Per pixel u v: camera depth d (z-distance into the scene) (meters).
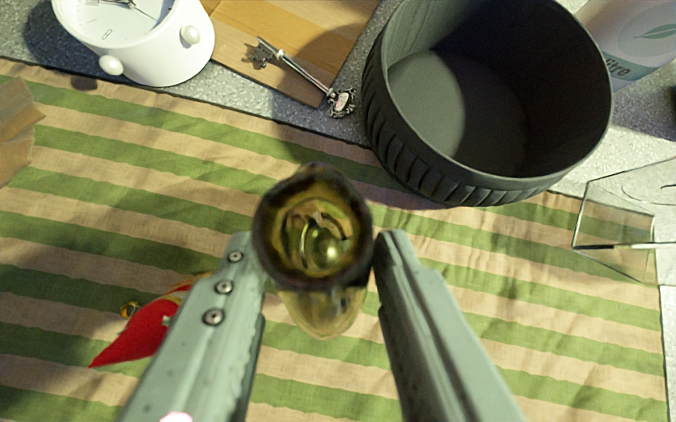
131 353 0.108
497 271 0.218
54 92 0.220
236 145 0.223
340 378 0.190
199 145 0.220
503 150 0.243
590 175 0.247
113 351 0.103
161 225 0.203
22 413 0.170
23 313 0.182
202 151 0.219
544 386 0.200
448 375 0.051
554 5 0.197
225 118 0.228
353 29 0.256
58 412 0.171
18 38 0.229
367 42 0.260
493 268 0.218
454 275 0.214
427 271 0.076
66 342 0.180
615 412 0.201
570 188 0.242
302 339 0.193
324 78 0.241
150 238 0.200
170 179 0.212
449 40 0.254
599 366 0.207
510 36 0.233
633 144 0.259
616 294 0.222
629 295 0.223
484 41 0.248
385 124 0.177
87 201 0.202
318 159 0.226
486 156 0.240
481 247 0.221
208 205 0.210
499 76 0.262
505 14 0.220
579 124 0.197
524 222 0.230
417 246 0.217
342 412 0.185
